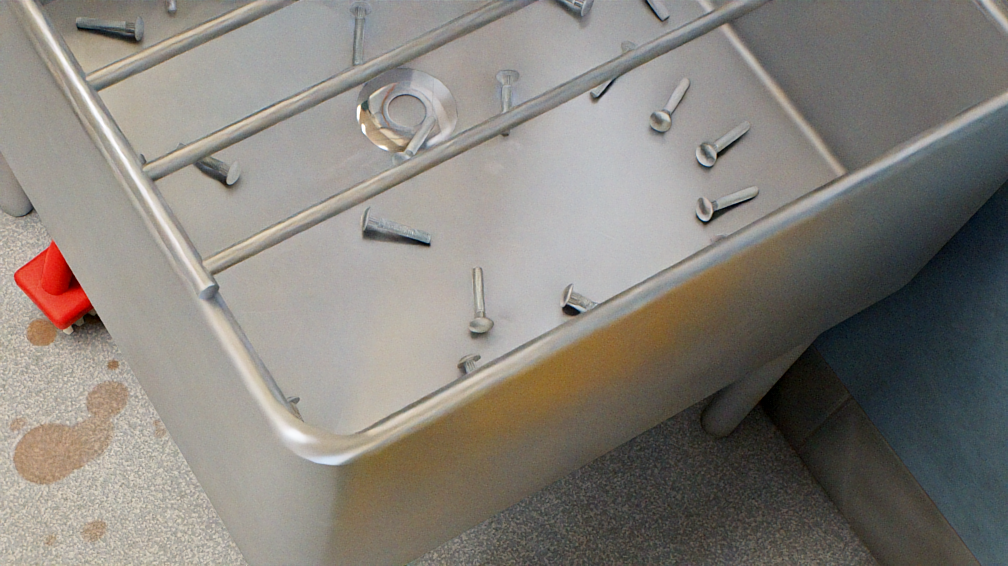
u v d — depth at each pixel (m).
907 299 0.840
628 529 1.004
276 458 0.538
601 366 0.583
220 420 0.599
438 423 0.526
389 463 0.538
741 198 0.800
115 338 0.751
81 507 0.989
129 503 0.992
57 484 0.994
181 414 0.681
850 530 1.012
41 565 0.974
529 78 0.827
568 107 0.822
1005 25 0.582
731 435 1.032
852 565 1.003
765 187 0.810
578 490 1.012
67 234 0.725
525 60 0.831
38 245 1.055
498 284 0.781
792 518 1.013
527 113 0.556
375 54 0.827
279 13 0.834
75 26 0.824
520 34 0.837
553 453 0.682
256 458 0.569
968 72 0.697
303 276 0.777
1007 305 0.769
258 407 0.522
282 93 0.815
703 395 0.758
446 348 0.767
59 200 0.696
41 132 0.648
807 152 0.820
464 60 0.829
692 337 0.625
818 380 0.961
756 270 0.582
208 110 0.809
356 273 0.779
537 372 0.538
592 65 0.832
